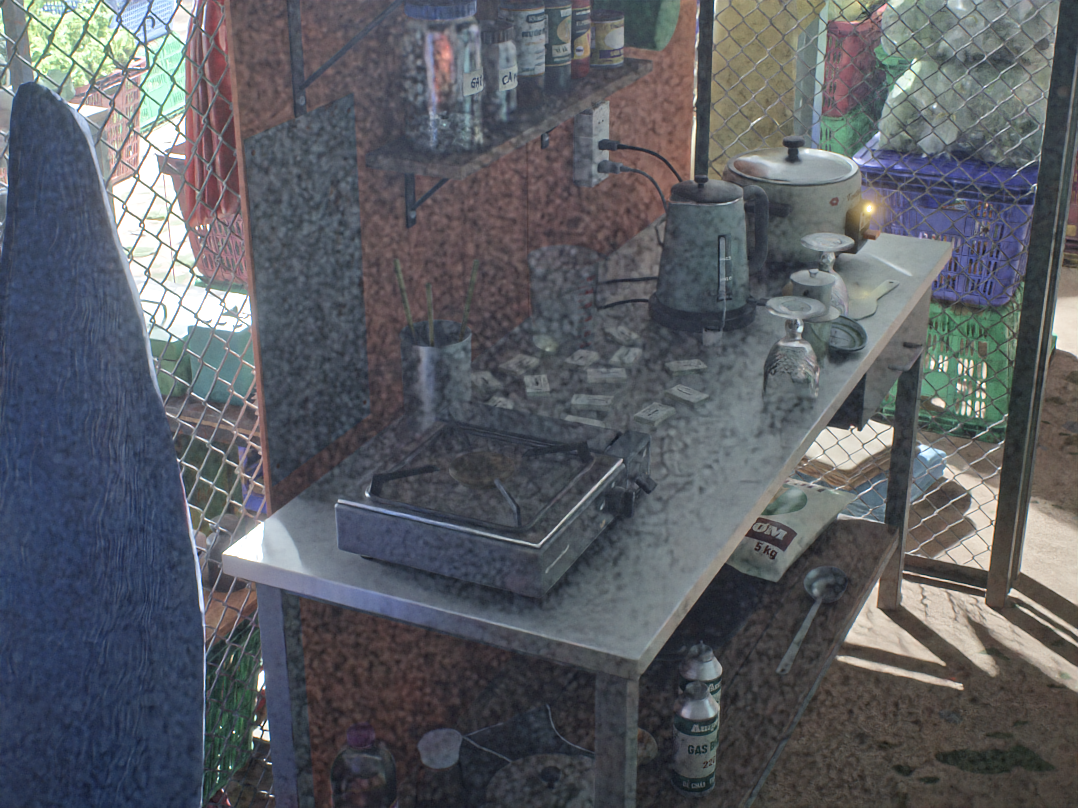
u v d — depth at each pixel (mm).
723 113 3493
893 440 3242
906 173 3933
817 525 3196
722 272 2678
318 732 2446
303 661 2159
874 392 2820
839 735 3006
